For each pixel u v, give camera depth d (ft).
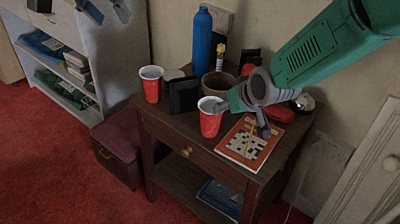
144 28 4.600
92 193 4.645
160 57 4.970
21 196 4.548
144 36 4.680
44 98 6.319
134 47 4.614
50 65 5.284
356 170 3.316
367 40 1.046
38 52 5.386
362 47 1.097
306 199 4.403
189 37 4.286
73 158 5.145
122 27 4.241
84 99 5.887
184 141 3.011
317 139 3.617
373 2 0.963
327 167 3.874
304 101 3.109
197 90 2.939
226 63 3.867
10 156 5.114
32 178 4.800
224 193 3.916
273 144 2.775
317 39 1.247
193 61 3.348
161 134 3.249
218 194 3.900
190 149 2.989
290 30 3.231
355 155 3.256
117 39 4.268
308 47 1.304
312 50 1.286
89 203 4.513
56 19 3.964
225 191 3.940
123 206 4.502
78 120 5.862
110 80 4.525
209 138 2.834
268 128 1.958
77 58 4.699
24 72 6.325
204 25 3.004
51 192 4.624
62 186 4.714
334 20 1.151
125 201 4.567
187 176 4.146
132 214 4.411
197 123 2.983
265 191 4.022
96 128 4.357
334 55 1.187
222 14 3.575
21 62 6.139
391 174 3.094
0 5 5.062
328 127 3.552
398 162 2.908
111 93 4.669
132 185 4.402
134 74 4.896
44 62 5.348
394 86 2.841
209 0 3.722
